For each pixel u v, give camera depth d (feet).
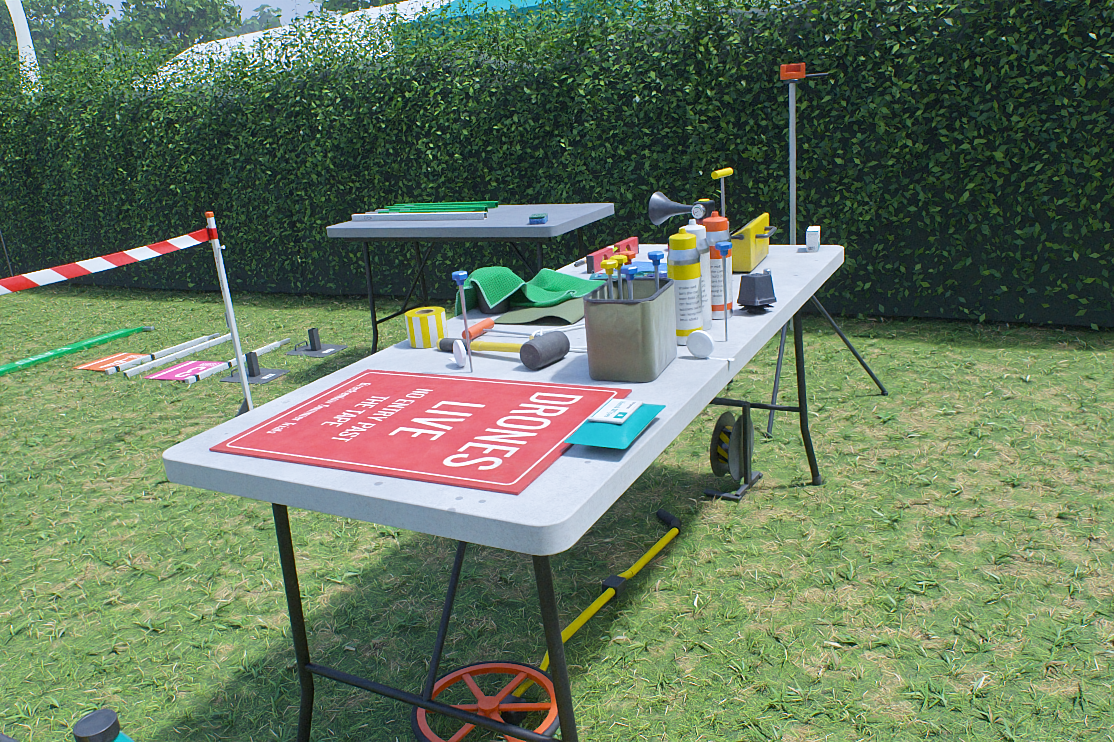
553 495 3.815
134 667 7.019
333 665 6.790
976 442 9.633
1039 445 9.420
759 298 6.264
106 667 7.053
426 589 7.748
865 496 8.670
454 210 13.049
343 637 7.158
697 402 4.934
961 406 10.554
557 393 5.039
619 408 4.357
